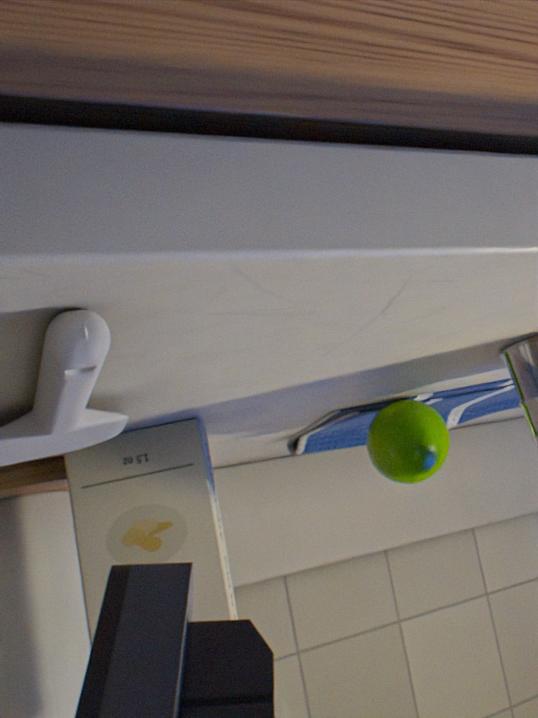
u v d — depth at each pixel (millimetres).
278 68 357
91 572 580
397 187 360
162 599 92
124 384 464
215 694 87
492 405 906
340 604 997
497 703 1076
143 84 322
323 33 374
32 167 281
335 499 1013
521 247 390
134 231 294
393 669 1012
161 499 596
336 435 839
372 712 985
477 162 388
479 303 469
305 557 975
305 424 777
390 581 1038
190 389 515
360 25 387
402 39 398
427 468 723
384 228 351
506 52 434
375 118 378
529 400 611
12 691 629
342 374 580
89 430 494
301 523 982
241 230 316
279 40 361
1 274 277
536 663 1122
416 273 384
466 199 379
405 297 421
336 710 963
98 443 597
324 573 996
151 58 327
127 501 593
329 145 347
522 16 447
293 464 995
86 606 576
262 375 524
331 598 993
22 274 281
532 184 404
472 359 641
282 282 352
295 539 974
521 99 431
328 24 377
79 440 518
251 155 326
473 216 379
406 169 365
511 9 444
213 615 587
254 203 322
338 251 337
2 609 638
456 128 403
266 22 359
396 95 388
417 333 508
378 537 1030
